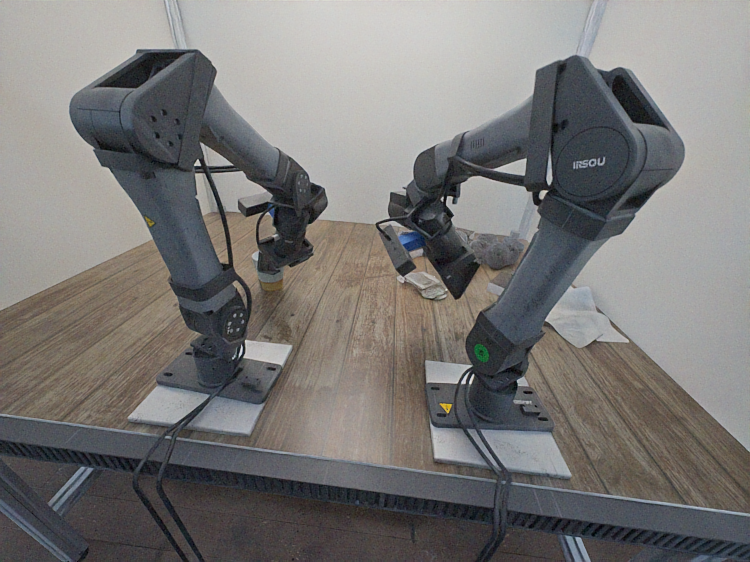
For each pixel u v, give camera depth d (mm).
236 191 1243
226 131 353
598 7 839
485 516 360
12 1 579
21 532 833
